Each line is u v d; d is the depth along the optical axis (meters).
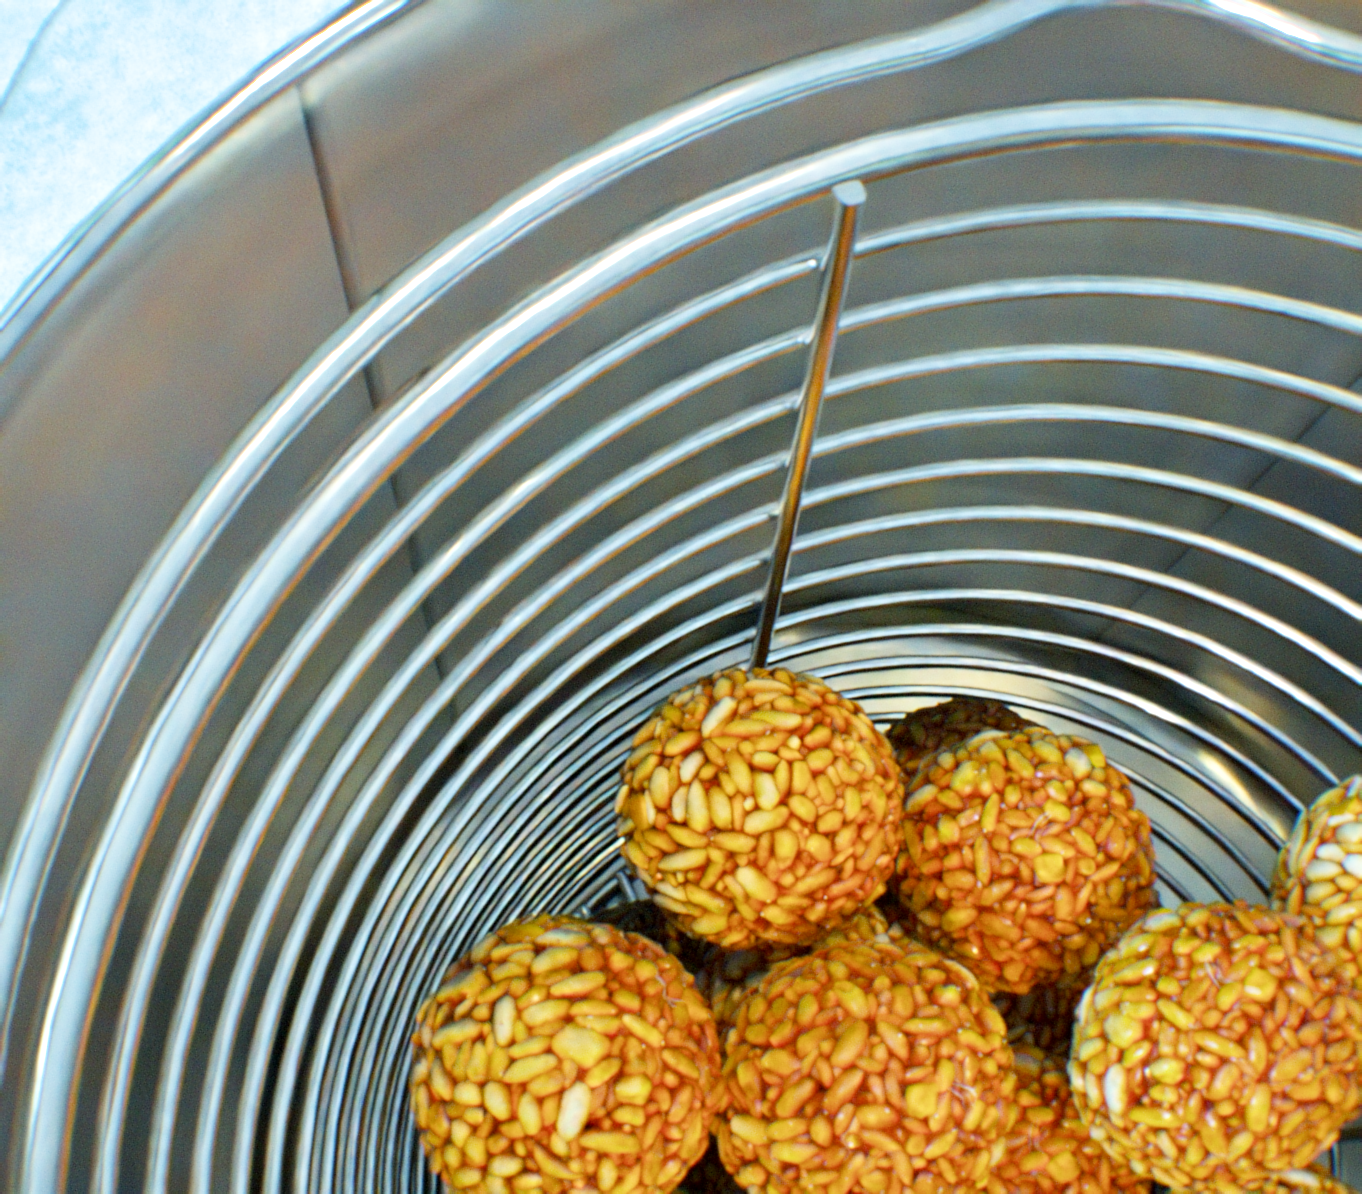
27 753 0.189
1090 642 0.337
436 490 0.193
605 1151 0.233
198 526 0.165
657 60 0.194
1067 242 0.265
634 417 0.216
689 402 0.298
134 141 0.492
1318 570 0.345
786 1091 0.246
